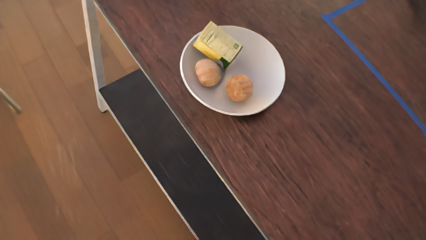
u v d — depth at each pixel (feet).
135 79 5.979
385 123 3.650
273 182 3.264
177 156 5.579
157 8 3.826
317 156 3.413
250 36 3.698
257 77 3.623
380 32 4.118
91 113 6.480
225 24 3.853
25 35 6.914
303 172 3.335
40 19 7.097
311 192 3.271
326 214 3.210
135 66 6.948
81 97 6.571
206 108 3.455
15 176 5.871
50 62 6.758
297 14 4.039
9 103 5.924
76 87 6.632
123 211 5.912
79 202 5.867
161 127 5.722
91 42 4.880
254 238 5.253
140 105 5.817
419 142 3.621
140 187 6.099
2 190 5.748
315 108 3.606
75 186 5.957
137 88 5.922
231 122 3.433
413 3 4.413
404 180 3.433
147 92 5.918
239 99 3.366
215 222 5.274
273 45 3.829
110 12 3.736
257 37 3.684
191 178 5.477
